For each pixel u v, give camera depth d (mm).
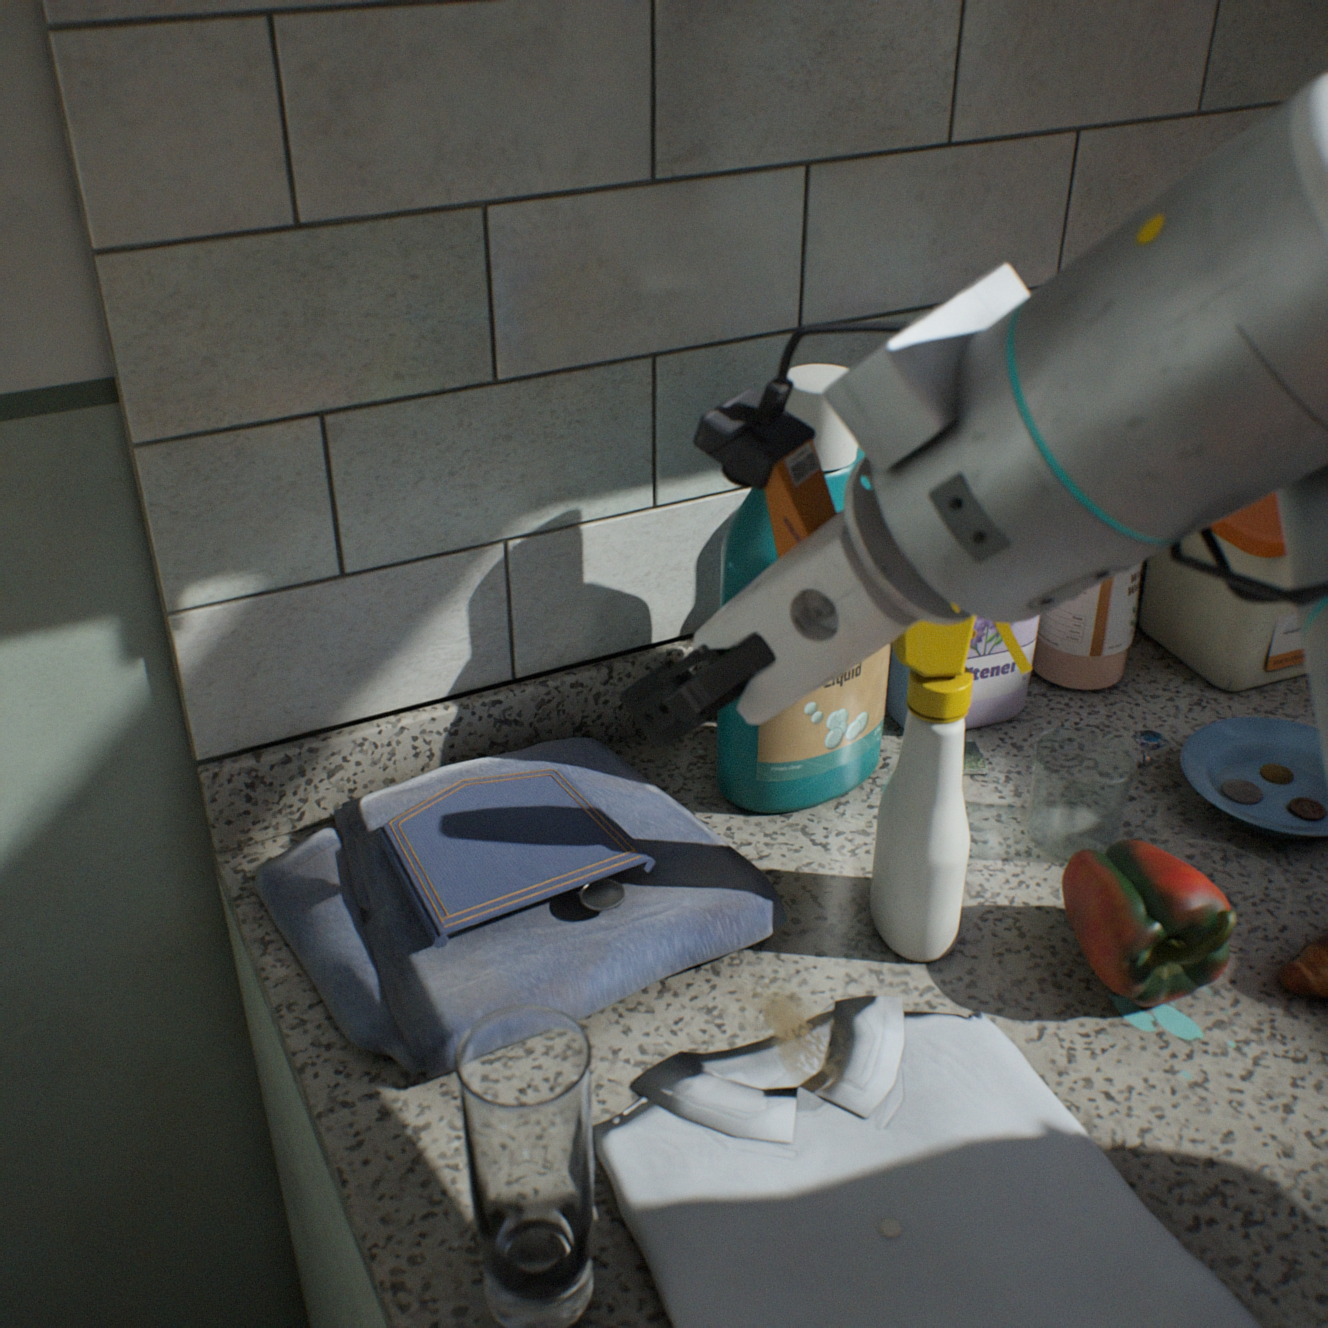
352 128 734
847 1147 693
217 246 732
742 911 799
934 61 865
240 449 787
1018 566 504
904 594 552
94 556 791
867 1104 714
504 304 815
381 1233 664
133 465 772
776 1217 658
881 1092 720
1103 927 755
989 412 484
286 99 714
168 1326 1095
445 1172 692
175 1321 1095
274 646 852
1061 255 980
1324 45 994
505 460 862
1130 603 1011
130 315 729
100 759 849
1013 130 913
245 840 892
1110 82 929
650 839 859
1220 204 417
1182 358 428
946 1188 668
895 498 519
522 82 762
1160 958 761
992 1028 759
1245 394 423
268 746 896
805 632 573
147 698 844
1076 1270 634
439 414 829
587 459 887
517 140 775
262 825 892
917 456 510
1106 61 920
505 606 911
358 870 841
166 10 672
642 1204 663
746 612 584
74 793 852
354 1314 785
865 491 561
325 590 850
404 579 870
